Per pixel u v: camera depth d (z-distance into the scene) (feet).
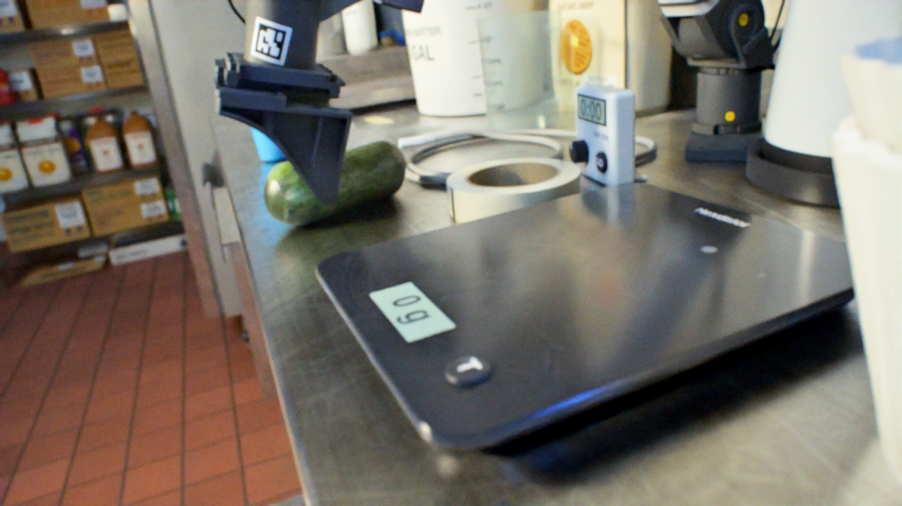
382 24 7.176
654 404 0.835
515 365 0.827
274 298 1.308
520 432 0.778
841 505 0.642
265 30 1.516
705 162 1.921
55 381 7.373
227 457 5.687
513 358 0.844
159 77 6.338
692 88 2.765
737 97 2.035
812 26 1.425
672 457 0.737
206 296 7.148
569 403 0.745
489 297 1.028
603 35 2.602
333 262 1.257
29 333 8.760
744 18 1.909
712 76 2.054
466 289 1.067
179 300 9.278
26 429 6.472
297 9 1.512
